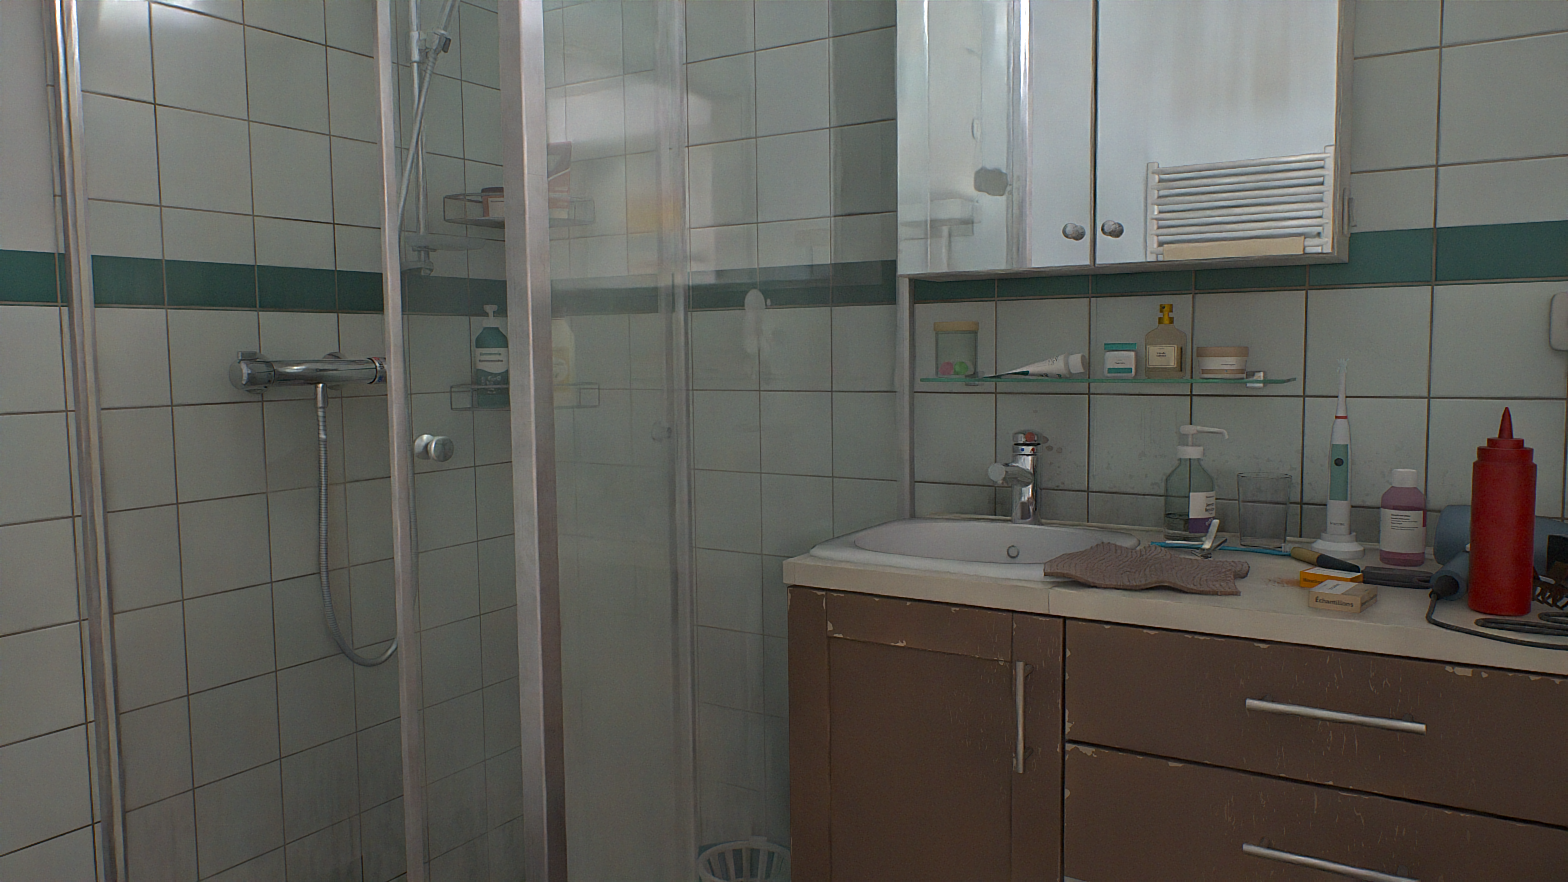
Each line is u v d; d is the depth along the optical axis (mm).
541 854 1152
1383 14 1467
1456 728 1083
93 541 1595
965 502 1831
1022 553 1668
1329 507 1459
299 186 1874
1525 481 1113
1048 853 1313
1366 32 1479
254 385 1733
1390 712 1112
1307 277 1538
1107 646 1258
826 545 1521
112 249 1622
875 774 1438
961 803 1377
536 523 1122
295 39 1859
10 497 1519
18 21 1516
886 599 1402
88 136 1589
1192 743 1216
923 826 1407
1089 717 1275
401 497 1256
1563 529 1250
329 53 1915
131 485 1656
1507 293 1419
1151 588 1282
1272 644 1166
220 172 1757
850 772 1458
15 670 1531
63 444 1574
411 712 1277
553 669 1149
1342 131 1403
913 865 1419
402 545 1259
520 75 1087
